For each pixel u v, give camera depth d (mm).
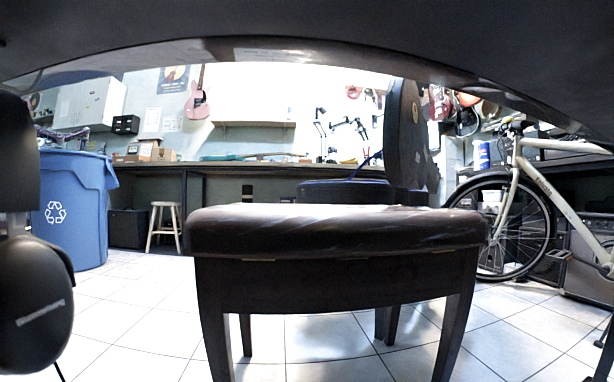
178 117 2227
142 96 2160
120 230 1664
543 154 906
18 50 73
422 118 829
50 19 65
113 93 1906
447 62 140
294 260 331
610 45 63
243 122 2189
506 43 102
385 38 125
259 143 2349
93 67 123
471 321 741
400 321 827
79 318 578
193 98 2122
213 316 313
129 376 408
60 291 84
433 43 122
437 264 364
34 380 256
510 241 1181
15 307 53
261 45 136
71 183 957
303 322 848
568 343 431
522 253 1120
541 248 866
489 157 1318
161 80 2189
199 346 621
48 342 67
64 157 903
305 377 529
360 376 528
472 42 111
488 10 81
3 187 58
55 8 60
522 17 77
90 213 1090
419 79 172
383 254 336
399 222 342
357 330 782
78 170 985
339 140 2460
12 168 63
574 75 104
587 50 76
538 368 389
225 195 2302
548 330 536
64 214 923
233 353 614
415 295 358
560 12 62
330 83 2449
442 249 351
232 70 2305
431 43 122
